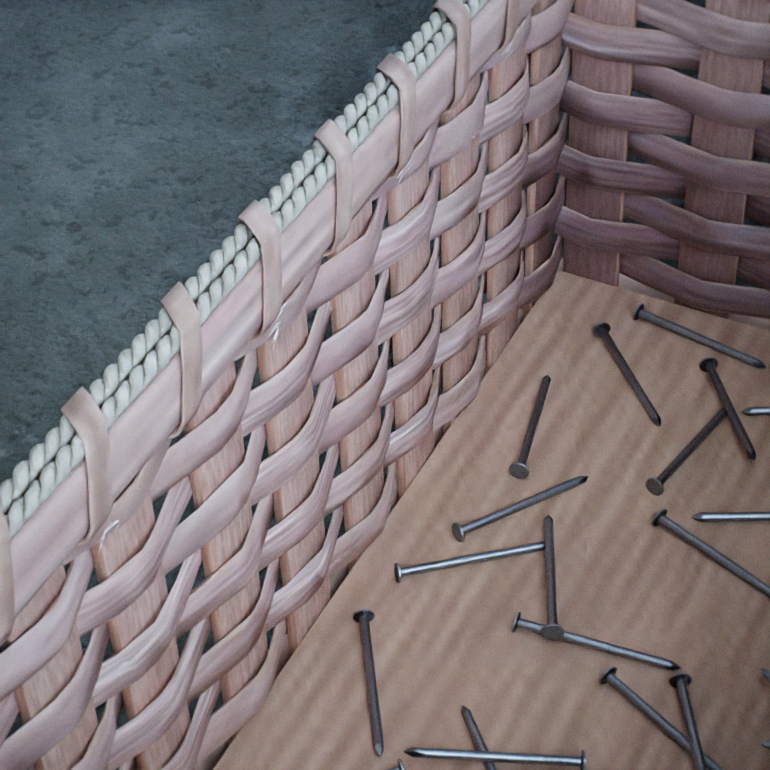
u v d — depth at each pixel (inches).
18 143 30.60
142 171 29.94
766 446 24.29
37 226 28.90
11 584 15.08
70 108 31.35
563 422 24.71
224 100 31.43
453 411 24.53
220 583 19.29
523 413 24.86
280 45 32.70
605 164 25.44
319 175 18.60
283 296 18.41
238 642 20.08
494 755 20.40
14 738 16.41
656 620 22.12
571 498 23.66
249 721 21.13
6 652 15.81
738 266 25.78
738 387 25.16
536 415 24.62
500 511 23.29
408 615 22.26
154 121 31.00
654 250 26.18
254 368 18.92
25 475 15.49
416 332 22.61
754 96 23.74
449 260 22.98
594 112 24.96
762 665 21.58
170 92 31.65
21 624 15.92
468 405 25.00
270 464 19.72
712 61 23.79
